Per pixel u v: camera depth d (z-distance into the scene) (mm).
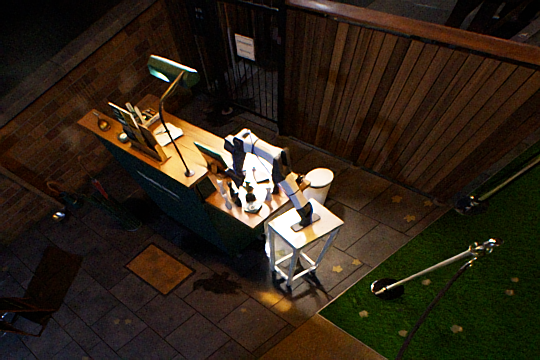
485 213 1902
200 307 2184
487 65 1170
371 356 1825
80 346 2341
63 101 2117
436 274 1866
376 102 1617
